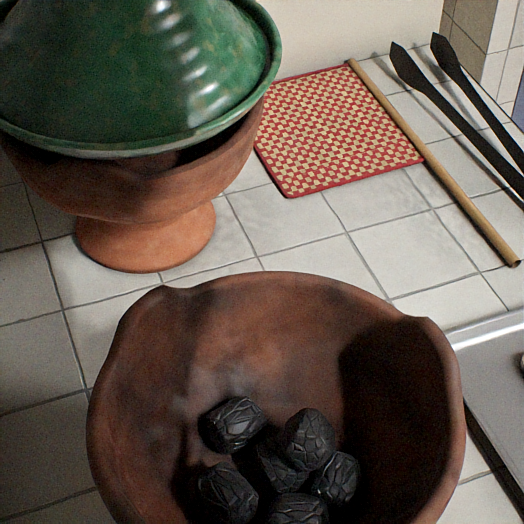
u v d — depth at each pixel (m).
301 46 1.124
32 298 0.894
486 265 0.921
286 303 0.691
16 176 1.019
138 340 0.640
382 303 0.662
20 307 0.887
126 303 0.889
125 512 0.549
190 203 0.806
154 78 0.725
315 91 1.117
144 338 0.644
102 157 0.724
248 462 0.678
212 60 0.750
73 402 0.810
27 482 0.756
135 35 0.720
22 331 0.866
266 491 0.662
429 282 0.906
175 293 0.655
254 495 0.633
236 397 0.706
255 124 0.813
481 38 1.315
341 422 0.693
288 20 1.090
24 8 0.756
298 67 1.144
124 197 0.775
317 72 1.143
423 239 0.947
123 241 0.904
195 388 0.689
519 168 1.013
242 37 0.788
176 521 0.623
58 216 0.974
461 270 0.916
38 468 0.765
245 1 0.859
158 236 0.902
